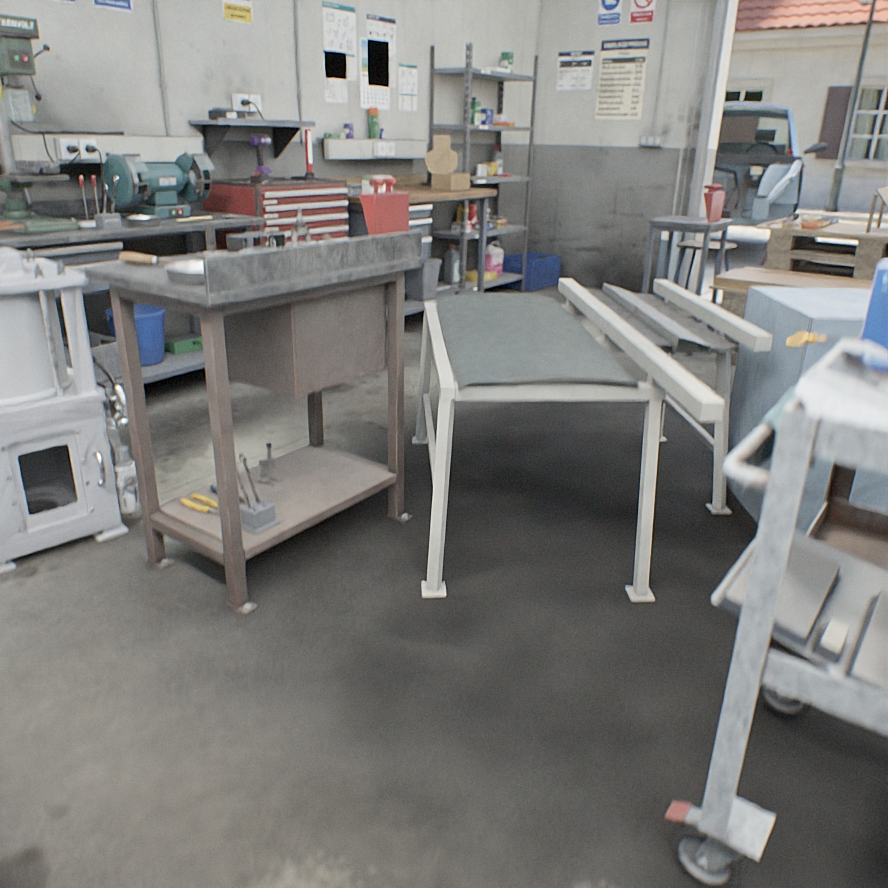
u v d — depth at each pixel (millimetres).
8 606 2118
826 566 1329
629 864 1403
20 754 1620
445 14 5481
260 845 1425
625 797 1546
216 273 1743
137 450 2198
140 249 4005
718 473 2713
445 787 1561
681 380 1865
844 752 1673
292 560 2377
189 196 3802
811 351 2233
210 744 1657
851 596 1300
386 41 5074
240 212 4027
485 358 2220
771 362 2463
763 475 1069
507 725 1729
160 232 3359
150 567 2322
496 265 6484
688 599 2220
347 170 5071
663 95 6018
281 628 2050
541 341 2371
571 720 1748
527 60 6449
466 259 6429
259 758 1623
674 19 5810
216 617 2090
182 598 2172
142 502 2270
